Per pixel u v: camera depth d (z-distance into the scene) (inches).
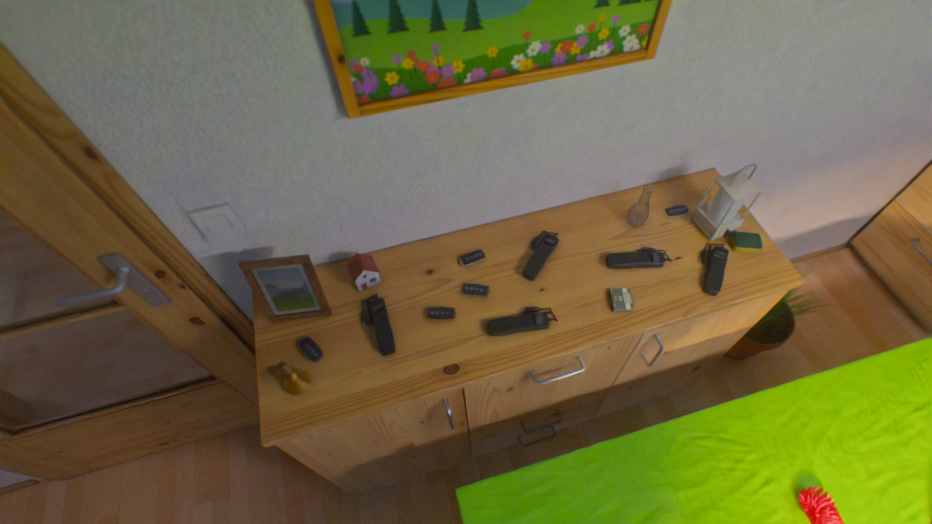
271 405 41.90
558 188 52.05
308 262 41.45
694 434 43.94
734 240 50.48
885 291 88.19
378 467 58.04
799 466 42.43
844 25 45.28
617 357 51.52
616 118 46.08
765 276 49.13
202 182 37.86
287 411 41.61
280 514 68.23
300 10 29.95
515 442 69.43
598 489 41.42
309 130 37.00
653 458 42.80
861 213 82.95
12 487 68.84
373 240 49.73
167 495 69.58
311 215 44.25
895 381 46.67
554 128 44.67
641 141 49.92
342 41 31.70
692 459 42.75
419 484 70.37
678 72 43.72
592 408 66.89
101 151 33.37
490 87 37.73
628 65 41.31
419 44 33.48
